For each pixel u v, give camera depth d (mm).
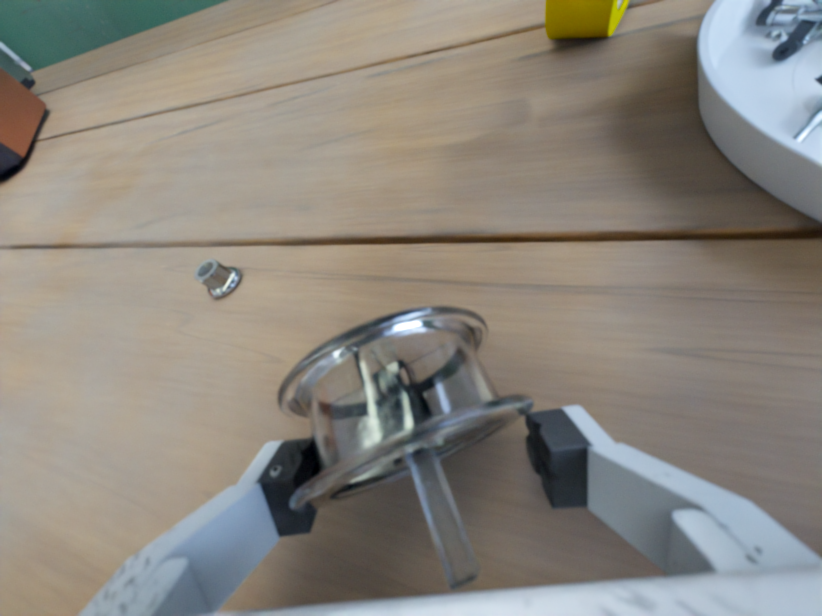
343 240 174
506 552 87
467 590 86
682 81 161
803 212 110
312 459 82
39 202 325
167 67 462
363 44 301
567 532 86
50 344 195
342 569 96
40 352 193
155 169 286
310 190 202
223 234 204
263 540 71
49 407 167
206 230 212
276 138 252
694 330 102
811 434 83
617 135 154
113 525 123
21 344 203
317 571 97
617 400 98
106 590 51
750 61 149
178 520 117
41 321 211
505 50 224
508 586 84
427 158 186
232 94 331
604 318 112
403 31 291
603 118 163
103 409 155
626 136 152
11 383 186
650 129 150
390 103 230
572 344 110
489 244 142
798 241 107
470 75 220
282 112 274
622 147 149
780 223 112
